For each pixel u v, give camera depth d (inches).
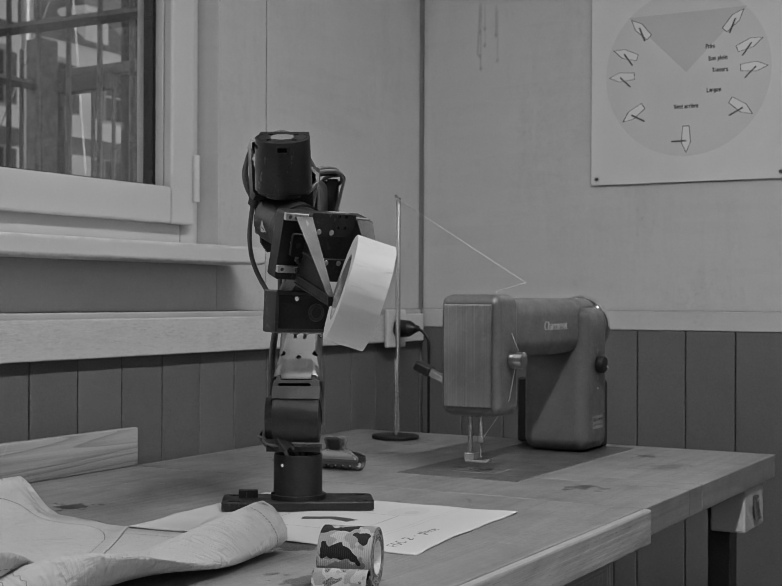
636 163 107.31
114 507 65.75
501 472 79.53
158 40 88.96
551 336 85.70
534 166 111.94
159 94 88.90
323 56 103.32
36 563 42.48
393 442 96.24
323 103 103.33
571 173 110.30
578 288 109.95
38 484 73.73
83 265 79.97
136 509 65.15
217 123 91.35
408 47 115.27
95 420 80.71
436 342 116.32
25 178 76.79
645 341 106.95
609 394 108.44
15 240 70.60
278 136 57.15
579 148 109.97
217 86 91.37
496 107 113.70
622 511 65.16
